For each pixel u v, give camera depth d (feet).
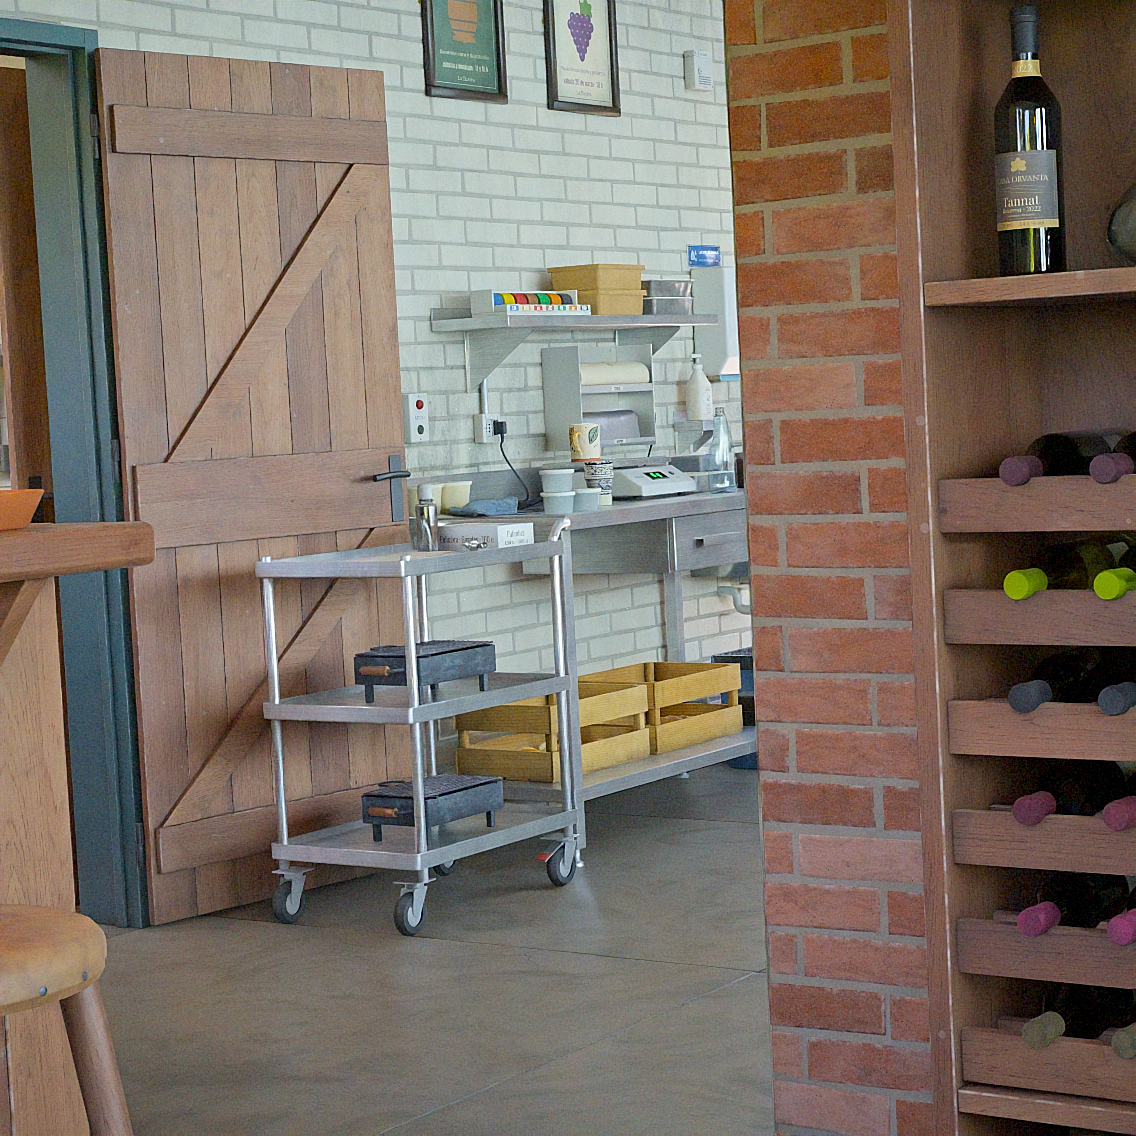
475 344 22.801
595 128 24.593
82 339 19.174
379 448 20.922
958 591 9.227
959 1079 9.363
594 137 24.588
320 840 19.679
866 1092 10.789
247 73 19.917
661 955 17.552
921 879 10.546
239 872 19.922
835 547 10.638
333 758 20.646
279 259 20.175
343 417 20.696
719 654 25.993
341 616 20.629
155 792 19.303
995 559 9.638
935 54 9.230
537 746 22.425
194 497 19.483
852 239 10.471
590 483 21.963
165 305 19.336
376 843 19.413
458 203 22.769
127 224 19.065
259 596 20.050
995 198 9.648
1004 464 9.016
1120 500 8.841
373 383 20.940
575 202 24.324
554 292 23.317
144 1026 16.279
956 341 9.367
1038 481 9.011
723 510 22.761
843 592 10.639
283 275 20.156
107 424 19.154
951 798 9.318
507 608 23.381
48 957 7.196
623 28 25.017
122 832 19.432
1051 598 9.020
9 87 19.690
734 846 21.589
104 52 18.896
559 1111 13.847
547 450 23.877
